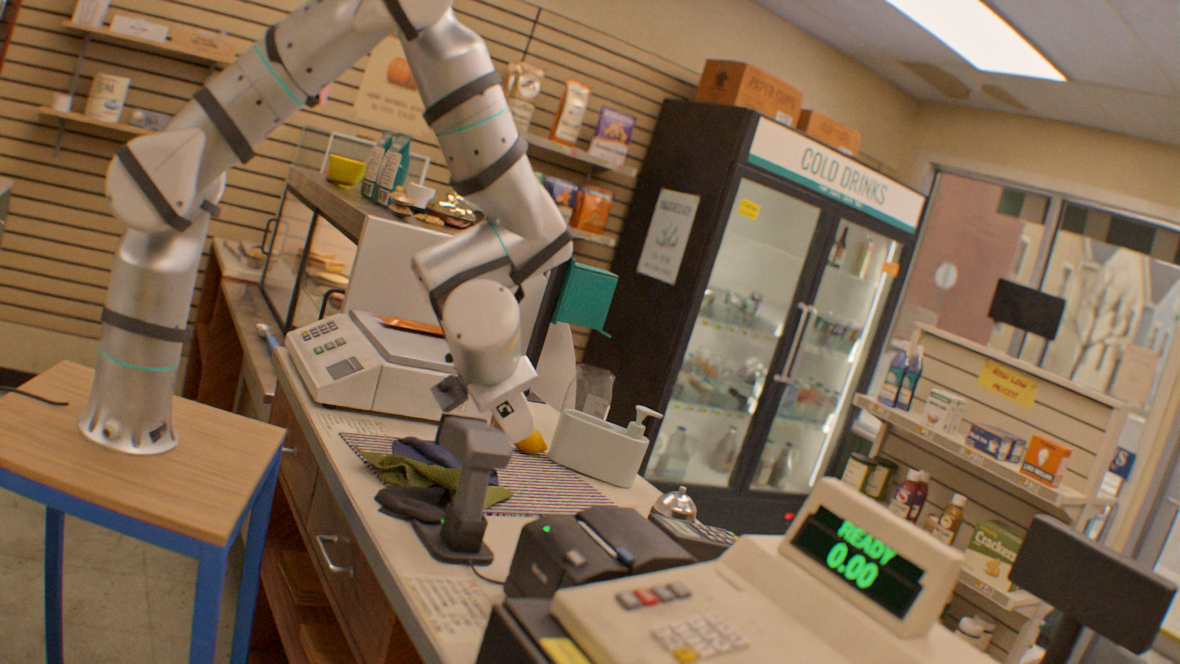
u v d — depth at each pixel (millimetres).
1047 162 4204
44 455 904
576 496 1474
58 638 1298
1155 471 3396
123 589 2100
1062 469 2180
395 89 3508
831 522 863
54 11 2652
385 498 1180
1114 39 2677
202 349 3011
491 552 1121
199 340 3120
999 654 2364
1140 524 3408
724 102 3827
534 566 988
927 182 4969
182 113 914
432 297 1107
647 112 4150
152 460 1027
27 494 865
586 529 1020
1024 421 2483
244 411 2702
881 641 736
